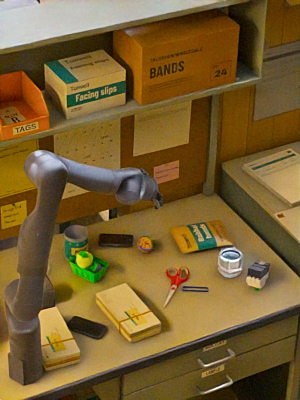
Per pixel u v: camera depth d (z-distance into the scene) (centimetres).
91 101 345.8
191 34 348.6
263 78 404.4
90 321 357.7
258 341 370.7
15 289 320.2
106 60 350.7
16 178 371.8
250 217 406.1
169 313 363.1
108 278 376.8
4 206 375.6
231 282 376.5
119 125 380.9
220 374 370.3
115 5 341.2
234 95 402.2
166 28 351.6
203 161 407.7
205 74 358.0
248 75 369.7
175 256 387.2
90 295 369.5
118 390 353.8
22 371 331.9
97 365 342.9
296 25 399.0
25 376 333.5
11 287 321.5
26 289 314.8
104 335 353.9
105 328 355.0
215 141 404.0
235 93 401.9
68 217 391.3
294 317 373.1
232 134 411.5
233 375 373.7
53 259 384.4
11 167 368.7
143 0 344.4
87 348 348.9
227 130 409.3
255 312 364.4
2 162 366.0
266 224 396.9
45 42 323.0
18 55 348.9
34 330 325.9
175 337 353.9
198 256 387.5
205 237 389.8
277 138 423.3
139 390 355.7
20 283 314.1
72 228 384.0
